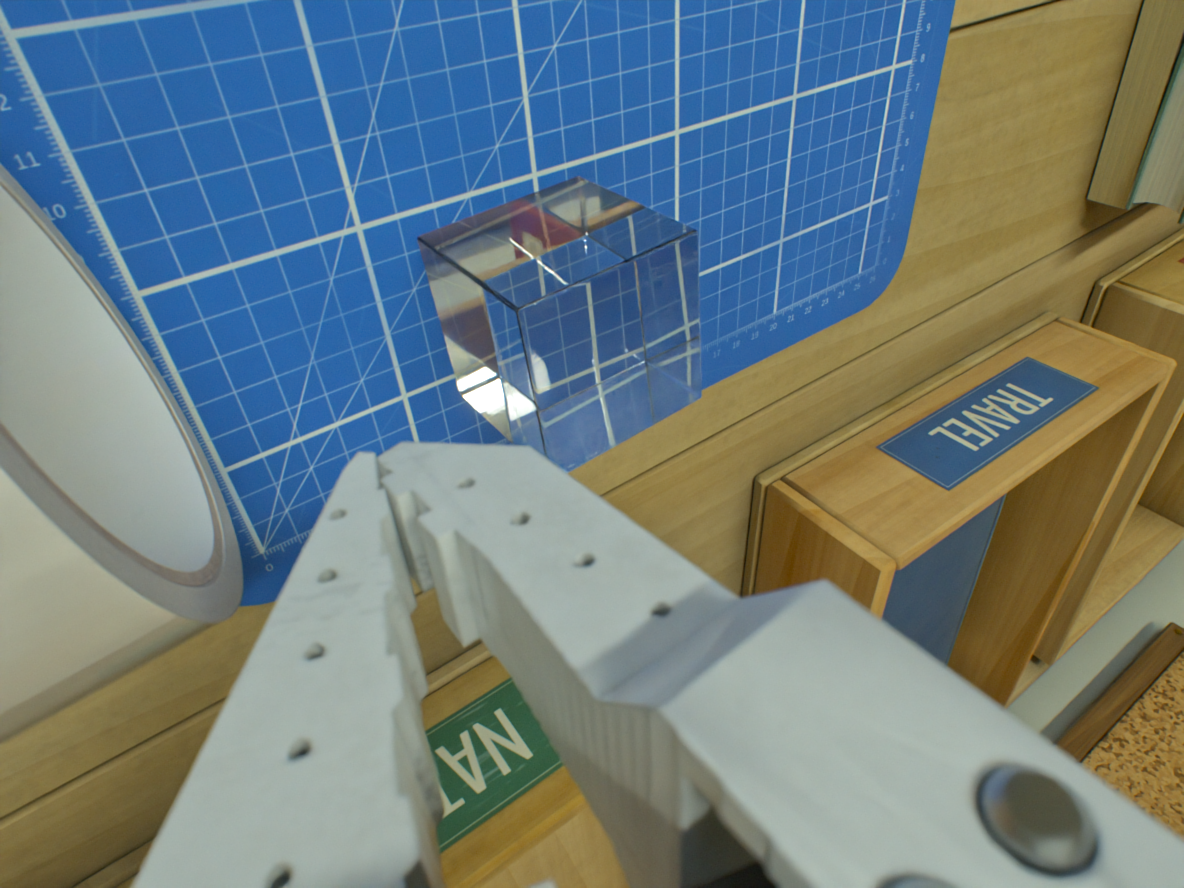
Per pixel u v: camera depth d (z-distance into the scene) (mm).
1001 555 555
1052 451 363
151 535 142
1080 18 333
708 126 233
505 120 193
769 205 267
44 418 149
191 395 180
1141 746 633
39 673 94
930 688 50
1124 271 495
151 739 227
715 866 65
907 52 271
